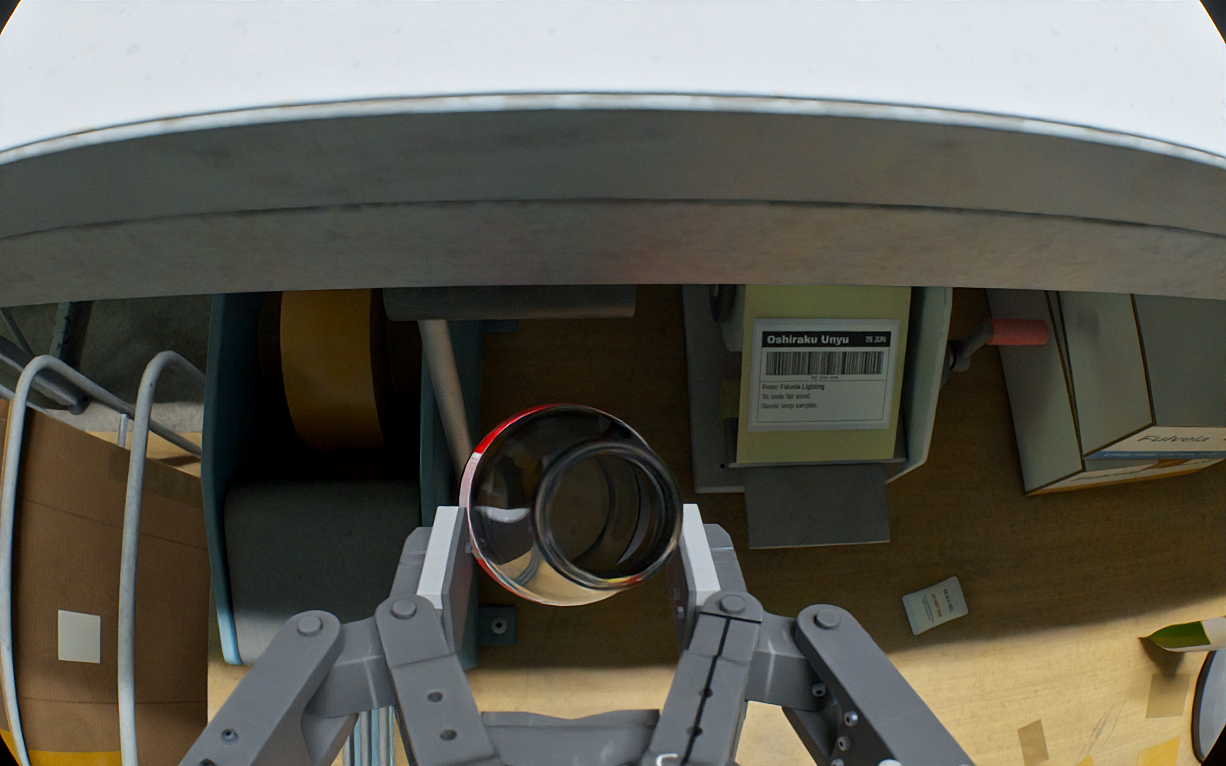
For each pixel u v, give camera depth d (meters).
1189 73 0.129
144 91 0.116
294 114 0.117
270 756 0.121
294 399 0.433
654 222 0.155
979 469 0.618
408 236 0.157
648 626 0.573
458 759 0.114
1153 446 0.488
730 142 0.128
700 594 0.164
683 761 0.113
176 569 1.121
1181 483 0.620
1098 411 0.505
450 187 0.139
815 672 0.150
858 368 0.519
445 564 0.171
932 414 0.512
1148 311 0.461
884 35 0.124
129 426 1.409
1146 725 0.551
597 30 0.121
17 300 0.172
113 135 0.115
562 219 0.153
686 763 0.112
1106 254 0.166
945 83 0.121
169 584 1.097
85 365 1.443
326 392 0.431
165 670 1.052
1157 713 0.554
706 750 0.117
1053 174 0.134
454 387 0.370
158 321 1.478
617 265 0.173
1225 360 0.453
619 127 0.124
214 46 0.119
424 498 0.402
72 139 0.115
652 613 0.576
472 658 0.520
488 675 0.558
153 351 1.458
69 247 0.150
